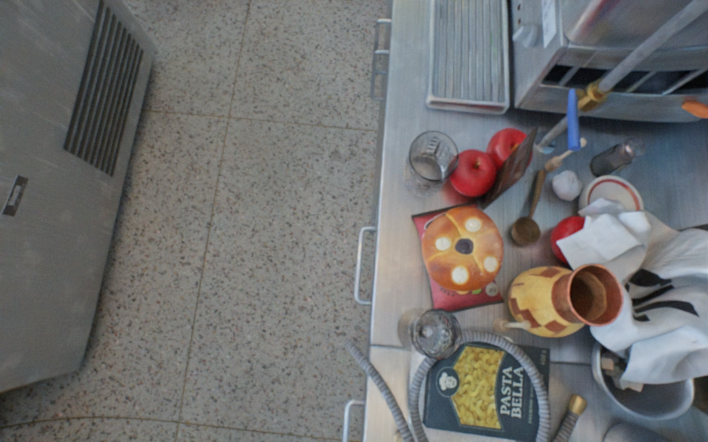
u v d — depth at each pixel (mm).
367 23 1833
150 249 1565
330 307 1525
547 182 706
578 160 717
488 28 772
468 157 644
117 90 1448
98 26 1335
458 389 583
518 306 598
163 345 1480
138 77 1580
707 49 545
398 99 739
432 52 729
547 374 593
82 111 1282
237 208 1612
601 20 493
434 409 575
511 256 673
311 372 1469
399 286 657
